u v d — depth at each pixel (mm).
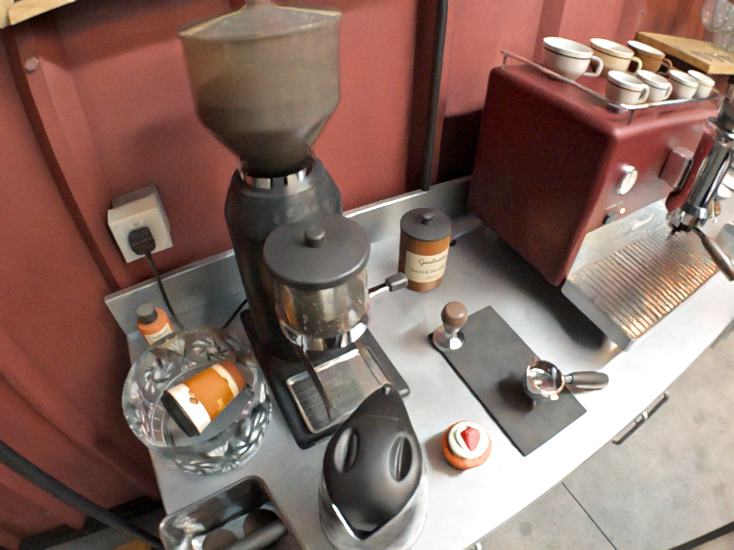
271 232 486
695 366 1798
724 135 552
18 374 672
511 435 636
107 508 1198
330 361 681
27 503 903
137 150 600
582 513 1344
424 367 731
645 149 613
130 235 591
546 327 801
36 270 613
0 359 623
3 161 472
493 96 732
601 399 689
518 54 867
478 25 766
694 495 1352
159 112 581
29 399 717
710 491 1355
